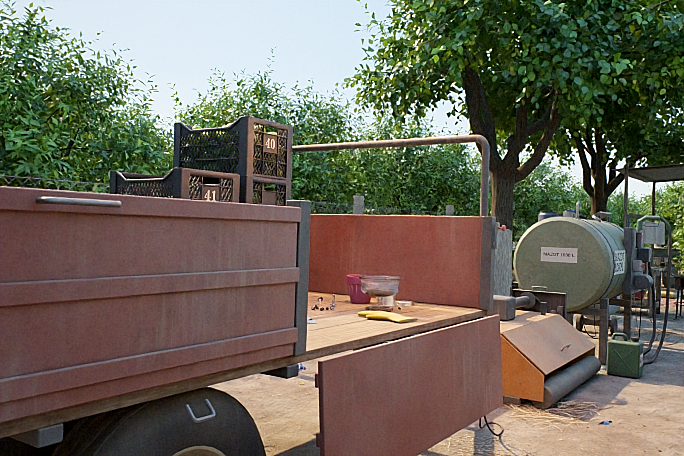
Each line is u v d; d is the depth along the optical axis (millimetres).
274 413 3622
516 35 8301
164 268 1338
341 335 2063
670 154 13753
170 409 1490
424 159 14963
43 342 1122
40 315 1116
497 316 2780
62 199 1089
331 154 11664
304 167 10023
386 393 1983
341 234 3336
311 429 3351
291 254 1685
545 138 9540
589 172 14407
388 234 3175
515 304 4685
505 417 3675
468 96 9999
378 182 11016
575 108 7989
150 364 1299
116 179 3067
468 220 2934
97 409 1241
